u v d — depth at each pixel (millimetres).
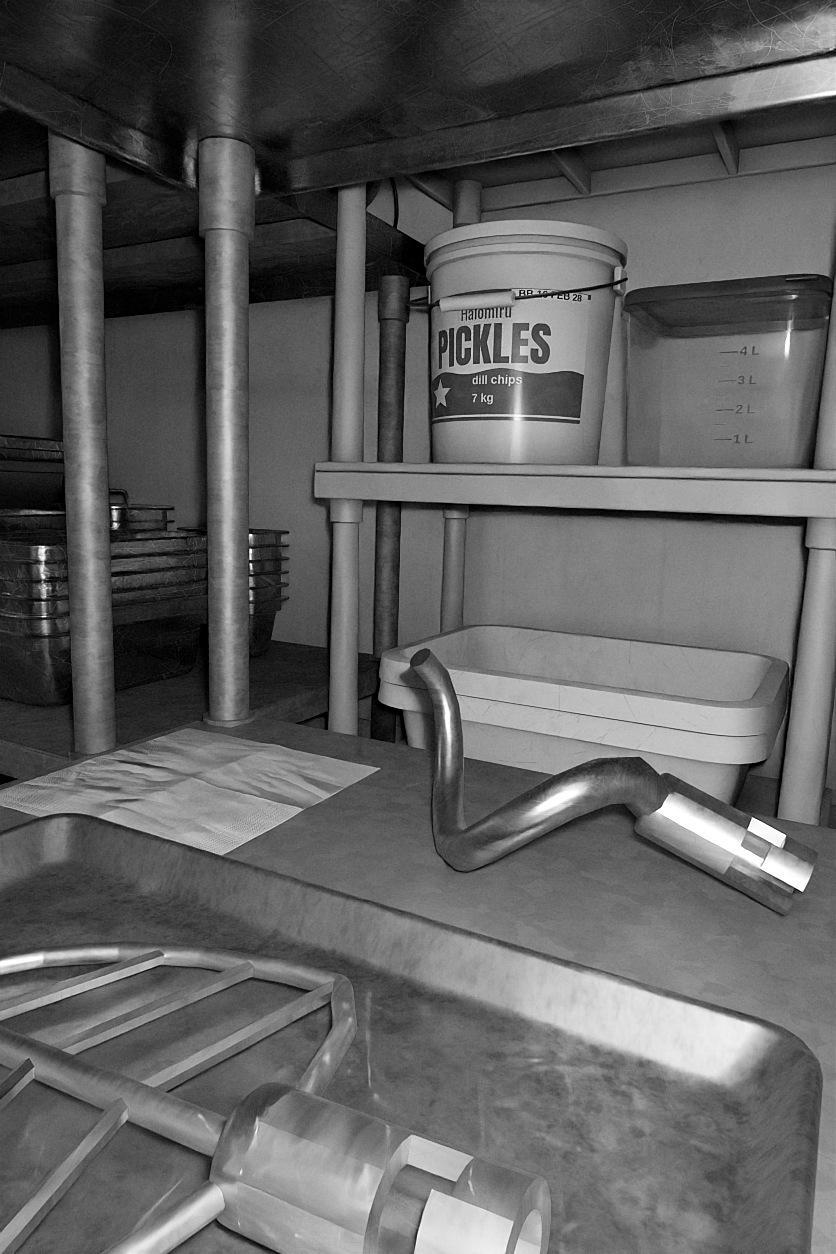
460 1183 223
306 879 504
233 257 757
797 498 763
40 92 634
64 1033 353
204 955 388
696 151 1088
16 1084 297
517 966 385
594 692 899
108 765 690
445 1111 316
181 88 645
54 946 396
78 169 748
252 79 627
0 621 1001
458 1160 236
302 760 720
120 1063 336
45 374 1796
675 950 437
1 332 1848
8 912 451
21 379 1835
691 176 1105
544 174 1185
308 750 751
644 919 468
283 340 1489
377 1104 318
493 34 555
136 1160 288
